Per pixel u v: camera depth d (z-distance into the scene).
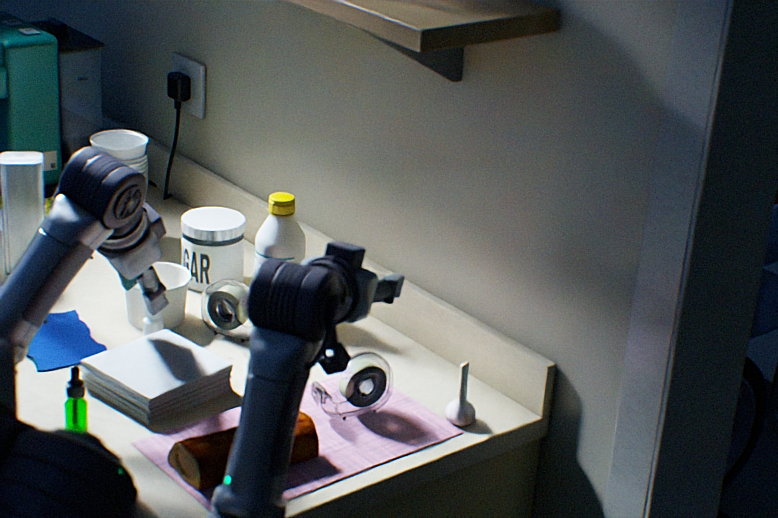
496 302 1.751
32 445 1.032
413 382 1.765
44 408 1.651
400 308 1.875
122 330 1.842
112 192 1.515
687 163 1.464
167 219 2.191
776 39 1.446
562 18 1.564
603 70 1.534
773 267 4.503
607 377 1.629
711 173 1.458
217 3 2.089
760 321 4.130
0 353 1.094
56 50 2.133
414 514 1.630
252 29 2.033
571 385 1.679
